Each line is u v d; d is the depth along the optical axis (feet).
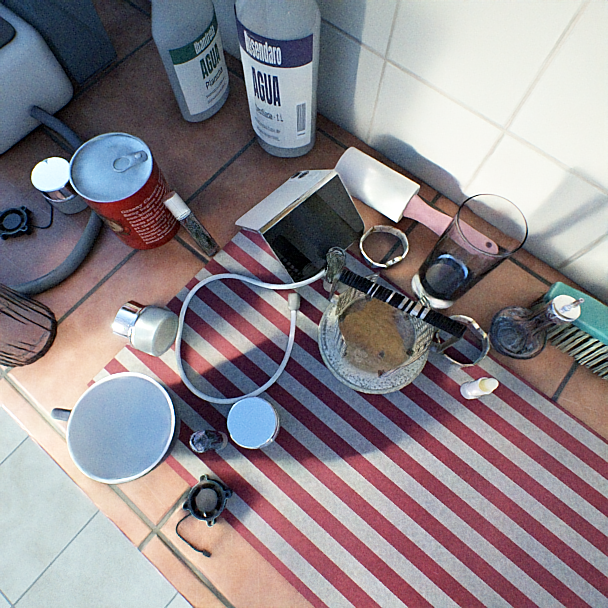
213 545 1.360
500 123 1.357
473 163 1.559
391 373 1.408
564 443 1.457
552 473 1.425
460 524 1.374
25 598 3.763
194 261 1.685
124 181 1.398
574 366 1.554
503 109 1.312
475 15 1.154
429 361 1.548
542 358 1.563
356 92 1.685
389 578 1.324
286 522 1.374
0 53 1.601
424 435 1.463
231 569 1.339
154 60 2.028
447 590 1.314
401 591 1.312
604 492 1.407
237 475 1.419
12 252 1.695
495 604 1.302
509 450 1.449
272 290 1.636
